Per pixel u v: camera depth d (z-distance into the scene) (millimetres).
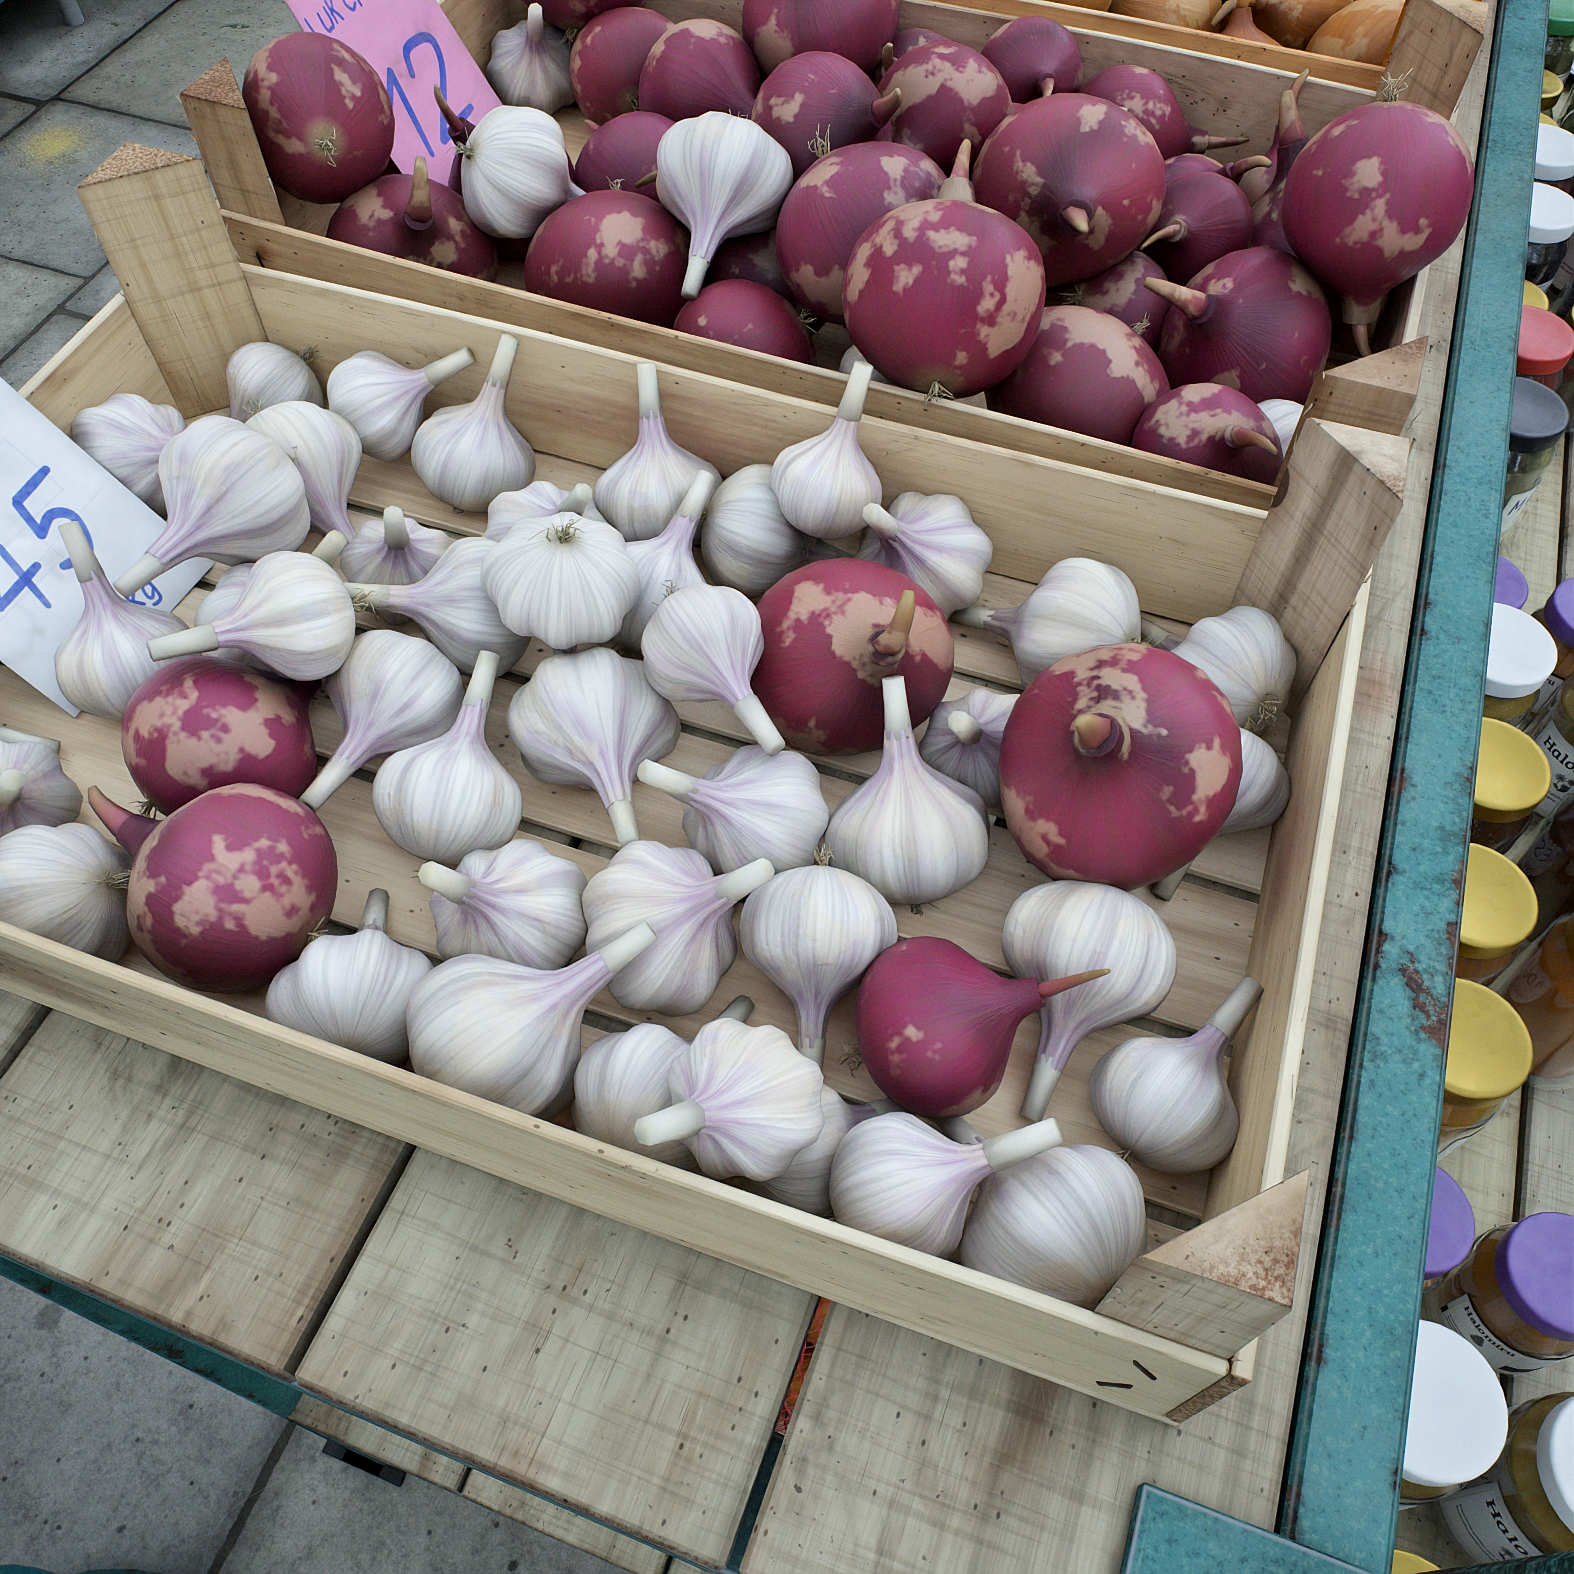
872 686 445
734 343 540
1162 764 399
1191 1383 330
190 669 437
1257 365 543
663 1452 367
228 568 543
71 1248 397
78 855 416
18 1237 398
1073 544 515
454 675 464
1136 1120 381
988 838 450
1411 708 514
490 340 535
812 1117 350
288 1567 1148
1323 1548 355
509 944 411
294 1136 416
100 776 485
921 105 586
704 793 425
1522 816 726
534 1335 384
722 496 510
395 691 451
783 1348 383
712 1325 386
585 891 418
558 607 438
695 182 542
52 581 500
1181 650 474
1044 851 420
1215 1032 401
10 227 2222
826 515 486
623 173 616
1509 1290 612
